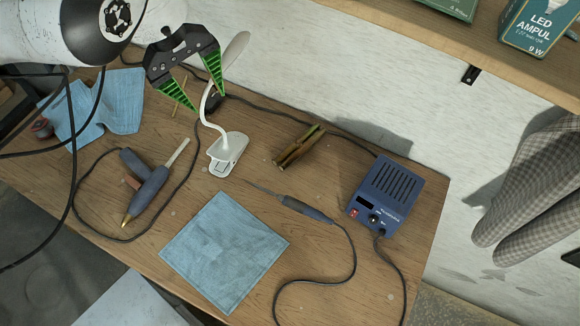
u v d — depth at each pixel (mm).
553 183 593
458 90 647
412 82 687
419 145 824
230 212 764
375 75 719
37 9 246
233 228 746
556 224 617
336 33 677
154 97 910
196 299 668
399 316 679
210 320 1338
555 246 869
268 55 814
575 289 984
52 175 773
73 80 924
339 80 779
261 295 683
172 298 1121
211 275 693
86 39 265
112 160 806
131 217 719
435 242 1161
